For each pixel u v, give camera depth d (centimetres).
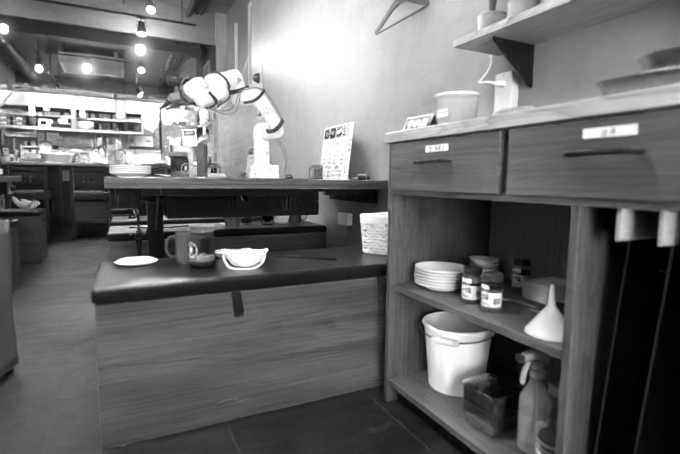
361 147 231.6
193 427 120.5
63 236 511.7
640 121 66.9
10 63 474.3
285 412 130.5
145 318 112.2
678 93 61.7
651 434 77.0
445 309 112.3
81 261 360.9
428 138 114.5
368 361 144.5
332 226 267.4
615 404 82.1
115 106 725.5
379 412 131.1
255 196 195.7
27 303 239.3
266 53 375.2
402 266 135.2
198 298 117.7
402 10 194.1
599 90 115.5
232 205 191.5
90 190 498.1
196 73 560.0
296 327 131.5
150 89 538.0
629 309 78.7
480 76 153.4
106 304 108.0
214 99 183.7
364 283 140.8
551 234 128.6
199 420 121.0
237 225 245.2
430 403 121.9
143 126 798.6
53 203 488.2
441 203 139.7
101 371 108.8
